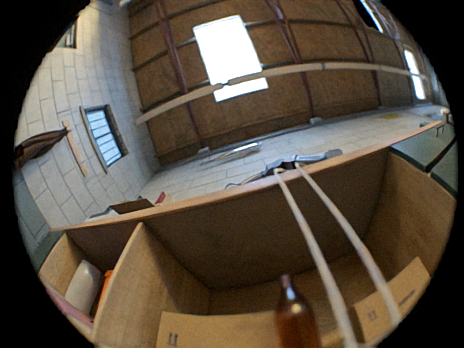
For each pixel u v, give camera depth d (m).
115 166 1.707
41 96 0.459
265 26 2.083
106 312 0.135
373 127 1.652
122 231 0.415
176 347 0.146
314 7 1.761
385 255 0.330
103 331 0.092
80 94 1.076
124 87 2.047
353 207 0.393
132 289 0.241
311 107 2.397
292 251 0.468
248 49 2.328
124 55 1.959
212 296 0.578
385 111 2.099
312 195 0.360
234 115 2.658
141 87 2.488
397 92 2.169
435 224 0.117
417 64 1.546
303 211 0.383
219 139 2.789
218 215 0.377
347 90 2.379
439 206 0.111
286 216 0.387
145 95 2.543
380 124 1.671
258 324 0.188
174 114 2.664
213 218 0.381
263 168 1.599
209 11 1.970
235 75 2.512
